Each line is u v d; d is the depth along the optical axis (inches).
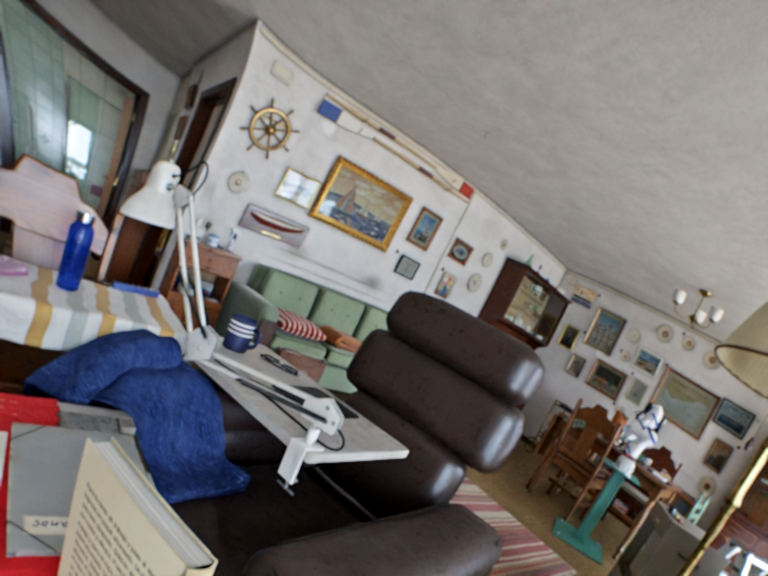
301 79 113.85
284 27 98.73
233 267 126.31
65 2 151.21
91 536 13.55
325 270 159.66
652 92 65.46
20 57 208.01
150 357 37.72
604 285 220.47
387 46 87.19
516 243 205.28
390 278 177.56
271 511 43.74
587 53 64.39
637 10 56.37
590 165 98.90
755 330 29.57
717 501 173.19
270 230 138.50
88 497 13.51
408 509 51.46
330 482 61.56
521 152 113.94
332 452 37.85
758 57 56.35
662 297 174.25
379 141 137.38
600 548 142.52
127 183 184.33
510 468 181.86
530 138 101.70
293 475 36.24
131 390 36.02
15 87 210.44
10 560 17.69
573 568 117.77
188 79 161.83
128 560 12.55
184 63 154.89
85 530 13.73
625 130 76.86
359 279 169.89
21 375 42.18
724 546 101.04
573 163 103.19
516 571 100.56
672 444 191.51
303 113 120.52
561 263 231.94
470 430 49.96
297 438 36.57
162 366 39.59
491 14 66.24
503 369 48.47
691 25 55.62
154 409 38.23
